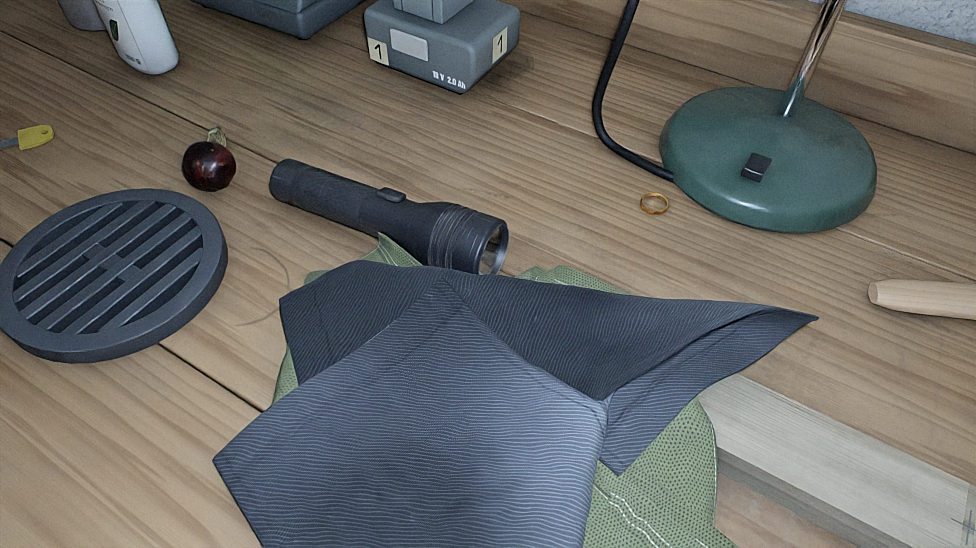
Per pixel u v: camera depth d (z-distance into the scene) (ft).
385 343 1.148
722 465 1.047
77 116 1.667
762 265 1.358
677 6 1.749
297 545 0.945
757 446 1.019
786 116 1.551
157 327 1.197
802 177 1.428
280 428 1.048
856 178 1.441
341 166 1.550
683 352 1.127
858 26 1.546
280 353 1.209
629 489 1.014
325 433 1.043
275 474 1.009
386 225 1.297
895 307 1.260
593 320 1.124
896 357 1.214
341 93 1.741
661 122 1.671
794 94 1.509
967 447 1.099
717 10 1.699
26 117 1.663
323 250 1.376
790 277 1.338
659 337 1.047
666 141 1.554
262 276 1.328
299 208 1.457
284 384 1.112
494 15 1.687
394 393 1.100
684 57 1.835
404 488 0.984
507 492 0.954
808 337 1.242
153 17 1.680
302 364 1.132
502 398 1.078
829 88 1.676
